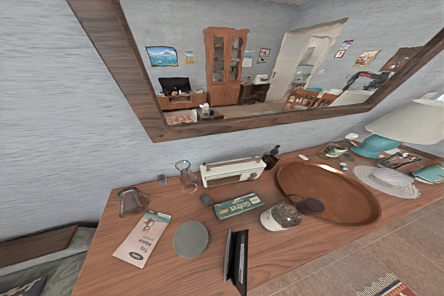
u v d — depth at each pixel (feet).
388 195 1.484
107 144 1.047
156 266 0.970
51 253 1.619
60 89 0.686
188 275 0.929
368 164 1.937
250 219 1.260
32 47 0.549
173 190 1.549
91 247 1.071
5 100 0.658
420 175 1.638
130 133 1.026
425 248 2.904
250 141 1.619
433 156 5.526
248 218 1.268
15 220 1.532
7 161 0.921
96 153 1.088
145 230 1.145
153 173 1.571
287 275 2.540
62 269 1.765
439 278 2.500
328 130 2.002
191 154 1.483
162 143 1.213
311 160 2.019
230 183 1.637
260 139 1.648
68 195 1.439
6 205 1.281
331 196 1.469
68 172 1.168
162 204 1.396
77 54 0.602
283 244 1.086
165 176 1.682
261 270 0.950
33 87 0.650
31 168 1.024
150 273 0.938
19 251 1.622
